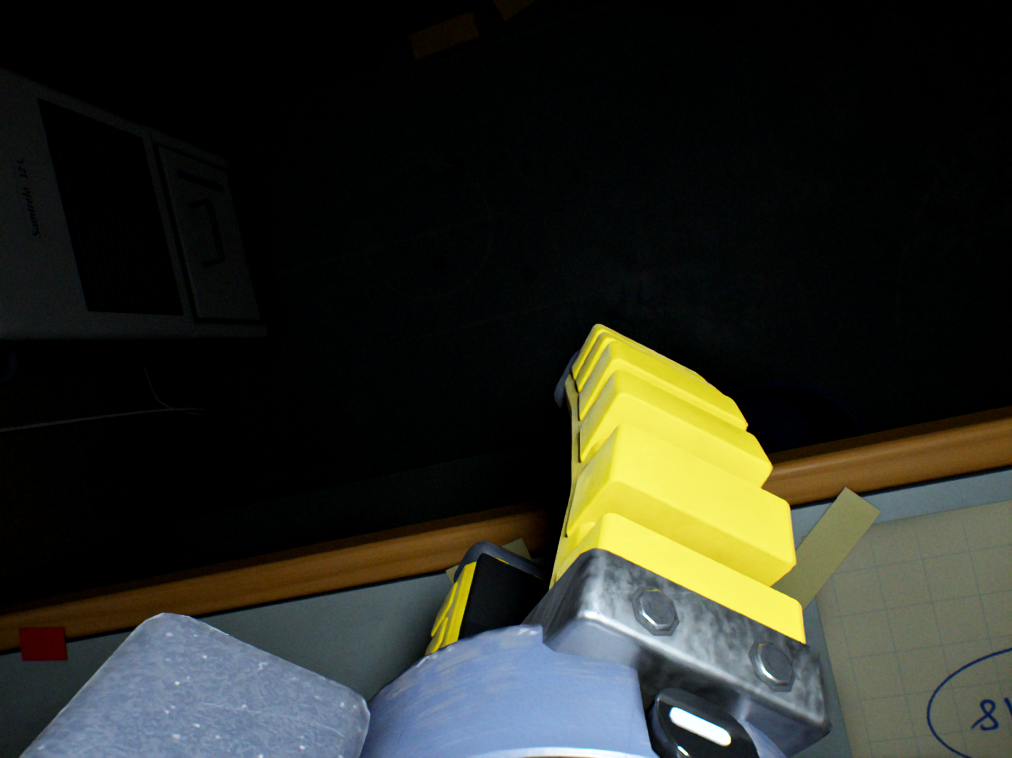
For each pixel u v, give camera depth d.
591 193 1.228
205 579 0.386
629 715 0.056
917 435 0.321
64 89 1.134
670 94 1.196
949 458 0.315
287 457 1.354
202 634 0.060
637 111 1.207
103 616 0.397
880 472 0.320
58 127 0.927
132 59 1.094
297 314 1.337
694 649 0.061
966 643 0.317
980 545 0.314
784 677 0.062
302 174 1.322
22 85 0.885
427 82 1.271
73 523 1.190
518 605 0.139
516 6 1.235
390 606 0.366
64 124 0.938
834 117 1.152
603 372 0.104
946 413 1.143
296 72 1.314
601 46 1.213
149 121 1.373
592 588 0.062
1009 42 1.101
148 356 1.198
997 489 0.312
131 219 1.020
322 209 1.318
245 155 1.340
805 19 1.153
